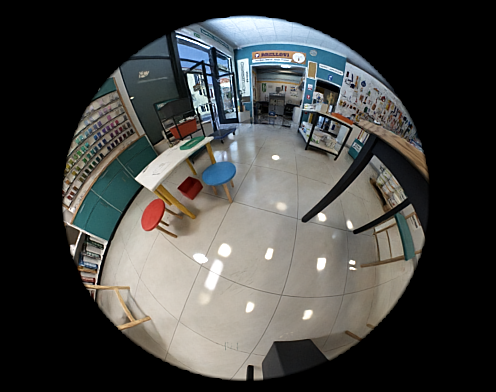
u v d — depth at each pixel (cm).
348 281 28.5
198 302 33.9
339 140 218.2
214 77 149.8
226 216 73.5
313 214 52.7
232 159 123.9
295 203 76.8
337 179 93.9
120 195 65.0
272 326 22.6
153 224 39.7
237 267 50.8
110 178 43.9
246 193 86.3
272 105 499.3
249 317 28.8
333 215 65.6
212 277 46.3
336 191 31.8
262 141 161.8
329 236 55.5
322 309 22.5
